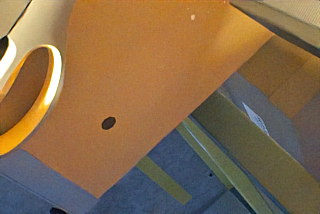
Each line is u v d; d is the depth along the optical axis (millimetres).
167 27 253
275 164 427
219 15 270
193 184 2190
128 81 260
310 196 397
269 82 616
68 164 271
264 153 437
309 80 586
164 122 299
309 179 405
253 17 64
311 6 51
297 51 621
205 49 280
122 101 266
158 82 274
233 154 451
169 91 284
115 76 252
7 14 180
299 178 410
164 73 272
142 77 264
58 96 219
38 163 257
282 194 409
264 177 425
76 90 243
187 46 270
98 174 292
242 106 797
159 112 290
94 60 238
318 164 715
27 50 193
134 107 275
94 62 238
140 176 1915
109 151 285
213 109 486
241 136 456
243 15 281
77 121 256
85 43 228
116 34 236
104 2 220
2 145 222
